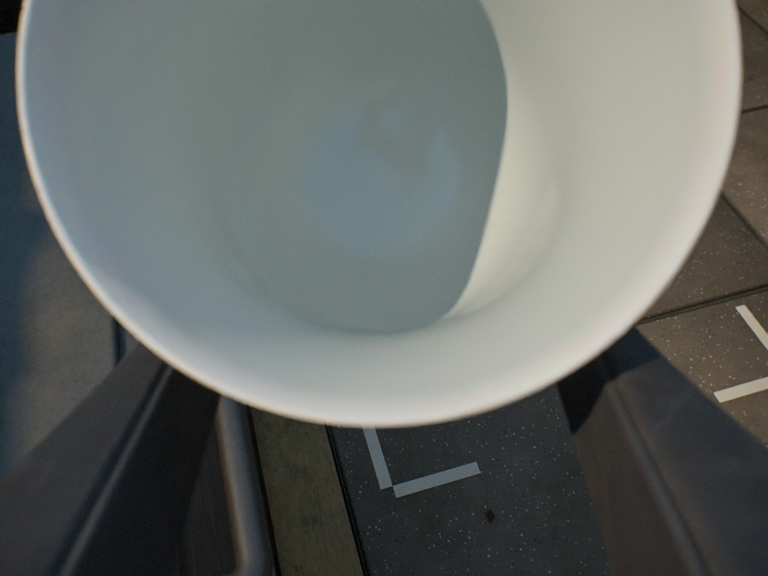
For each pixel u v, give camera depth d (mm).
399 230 139
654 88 77
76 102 74
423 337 89
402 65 133
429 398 69
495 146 132
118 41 80
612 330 66
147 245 77
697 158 70
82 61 75
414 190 139
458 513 922
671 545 56
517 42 109
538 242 105
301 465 969
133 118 84
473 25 115
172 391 81
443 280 132
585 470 84
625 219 77
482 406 66
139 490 70
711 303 1137
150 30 85
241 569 306
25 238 412
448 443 986
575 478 949
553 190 109
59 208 68
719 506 56
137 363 82
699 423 65
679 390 70
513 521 914
